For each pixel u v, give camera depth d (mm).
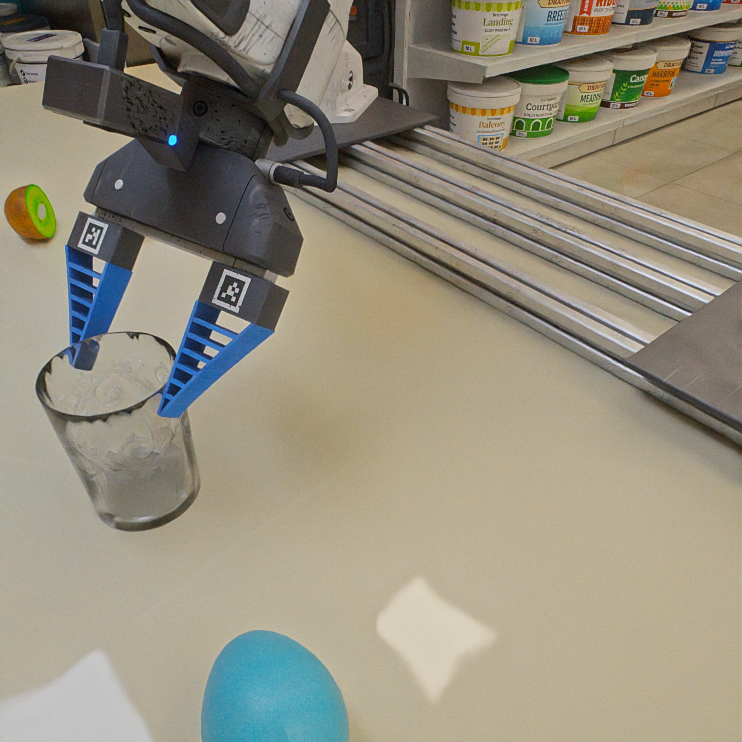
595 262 584
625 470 409
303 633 320
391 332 529
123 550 358
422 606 332
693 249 623
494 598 336
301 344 515
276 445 424
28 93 1085
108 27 273
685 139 3153
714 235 613
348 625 323
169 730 283
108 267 350
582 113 2853
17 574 346
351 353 506
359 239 663
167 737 281
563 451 422
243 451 420
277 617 327
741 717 289
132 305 559
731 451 423
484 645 316
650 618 328
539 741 281
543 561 354
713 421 433
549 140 2713
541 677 303
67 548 359
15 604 331
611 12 2652
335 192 684
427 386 474
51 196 744
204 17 268
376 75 2632
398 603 333
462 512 381
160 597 335
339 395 465
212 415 447
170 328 532
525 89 2574
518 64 2373
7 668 305
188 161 313
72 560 353
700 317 485
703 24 3079
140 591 338
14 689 297
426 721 287
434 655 311
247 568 349
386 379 480
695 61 3586
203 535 367
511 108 2487
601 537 367
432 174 732
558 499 389
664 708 292
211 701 248
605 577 346
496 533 369
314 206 727
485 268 555
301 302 565
